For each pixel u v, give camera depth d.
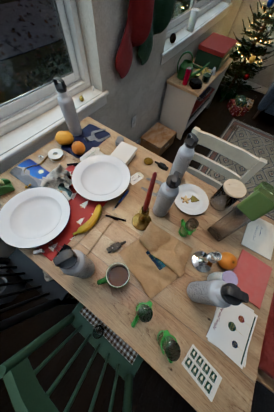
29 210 0.709
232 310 0.606
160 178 0.860
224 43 1.789
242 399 0.511
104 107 1.174
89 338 0.754
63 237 0.680
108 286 0.612
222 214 0.792
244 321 0.594
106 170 0.837
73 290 0.597
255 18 1.983
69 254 0.398
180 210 0.783
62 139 0.855
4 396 0.998
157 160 0.916
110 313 0.574
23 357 0.458
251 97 2.692
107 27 0.886
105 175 0.826
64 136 0.853
